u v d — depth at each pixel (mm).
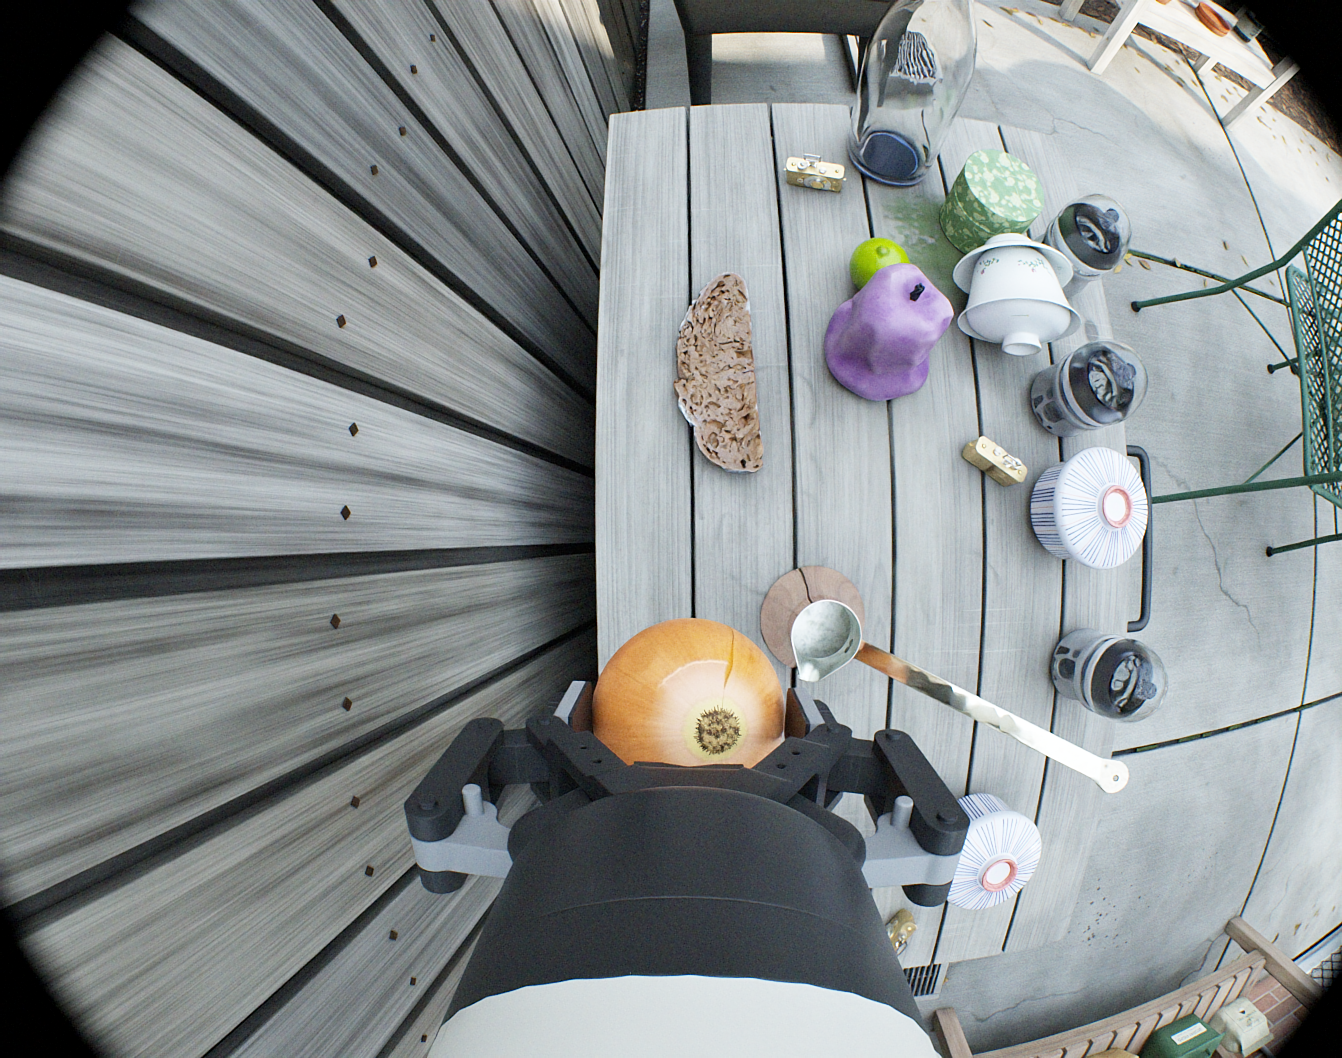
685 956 51
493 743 153
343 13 190
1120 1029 711
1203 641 910
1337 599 831
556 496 675
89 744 113
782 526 468
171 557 165
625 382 481
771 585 470
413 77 284
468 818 123
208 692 181
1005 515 446
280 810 215
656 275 476
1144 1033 689
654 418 479
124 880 114
